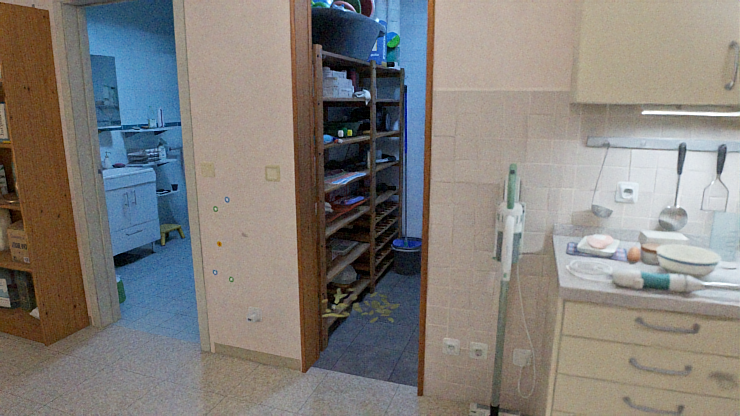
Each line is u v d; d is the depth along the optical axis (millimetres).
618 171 1851
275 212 2412
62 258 2850
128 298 3515
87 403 2251
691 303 1301
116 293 3125
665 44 1432
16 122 2515
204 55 2356
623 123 1809
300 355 2552
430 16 1945
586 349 1467
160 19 4953
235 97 2347
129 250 4683
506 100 1935
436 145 2071
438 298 2219
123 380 2455
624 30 1462
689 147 1738
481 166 2025
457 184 2076
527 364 2132
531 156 1950
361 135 3462
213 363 2638
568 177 1918
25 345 2789
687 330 1318
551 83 1869
